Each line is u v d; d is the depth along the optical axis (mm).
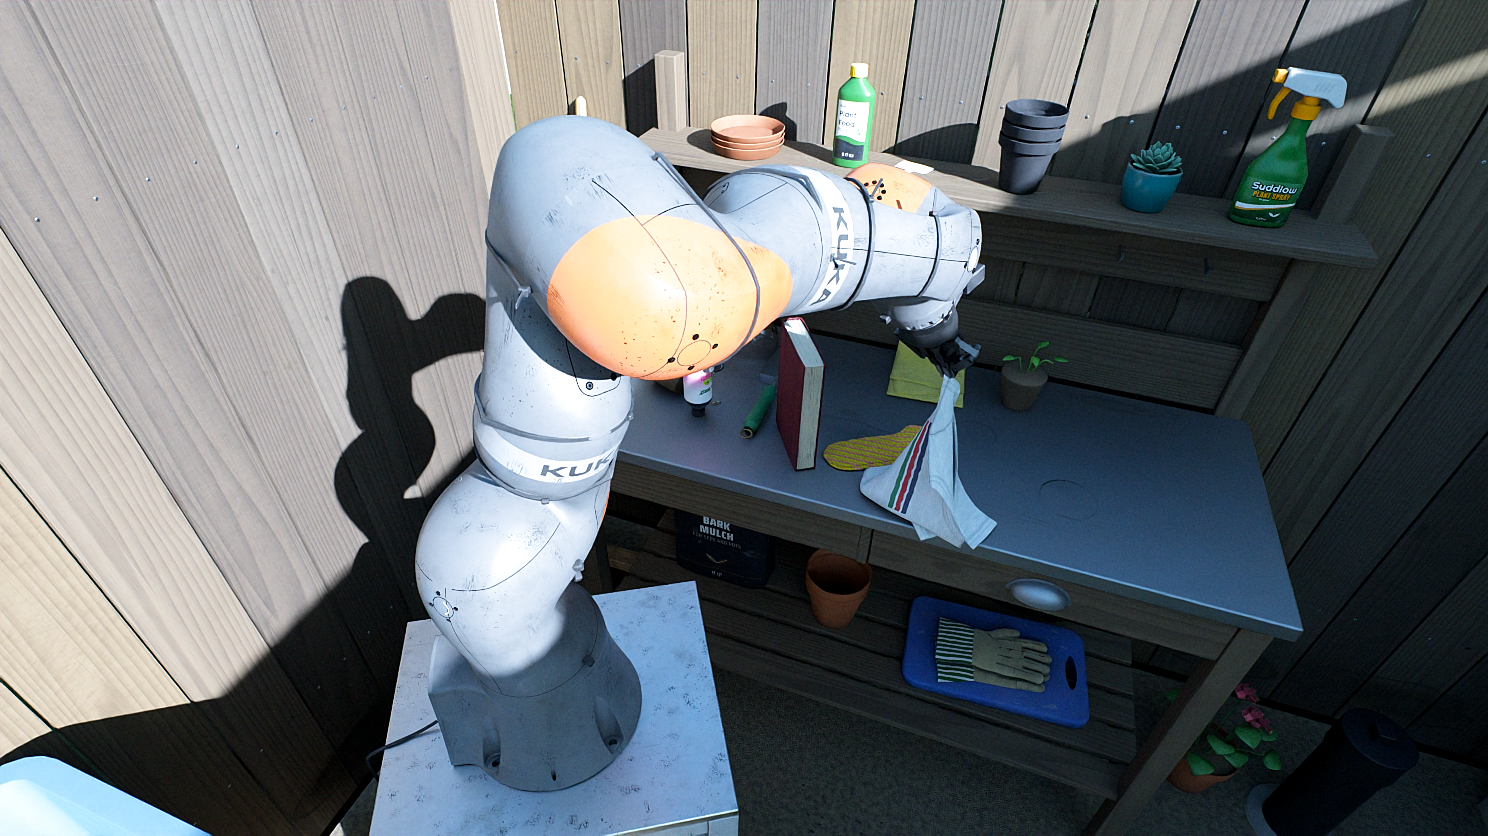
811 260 616
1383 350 1346
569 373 608
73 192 921
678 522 1814
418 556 765
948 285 768
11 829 970
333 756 1604
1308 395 1438
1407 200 1205
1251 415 1500
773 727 1866
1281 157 1122
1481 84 1093
